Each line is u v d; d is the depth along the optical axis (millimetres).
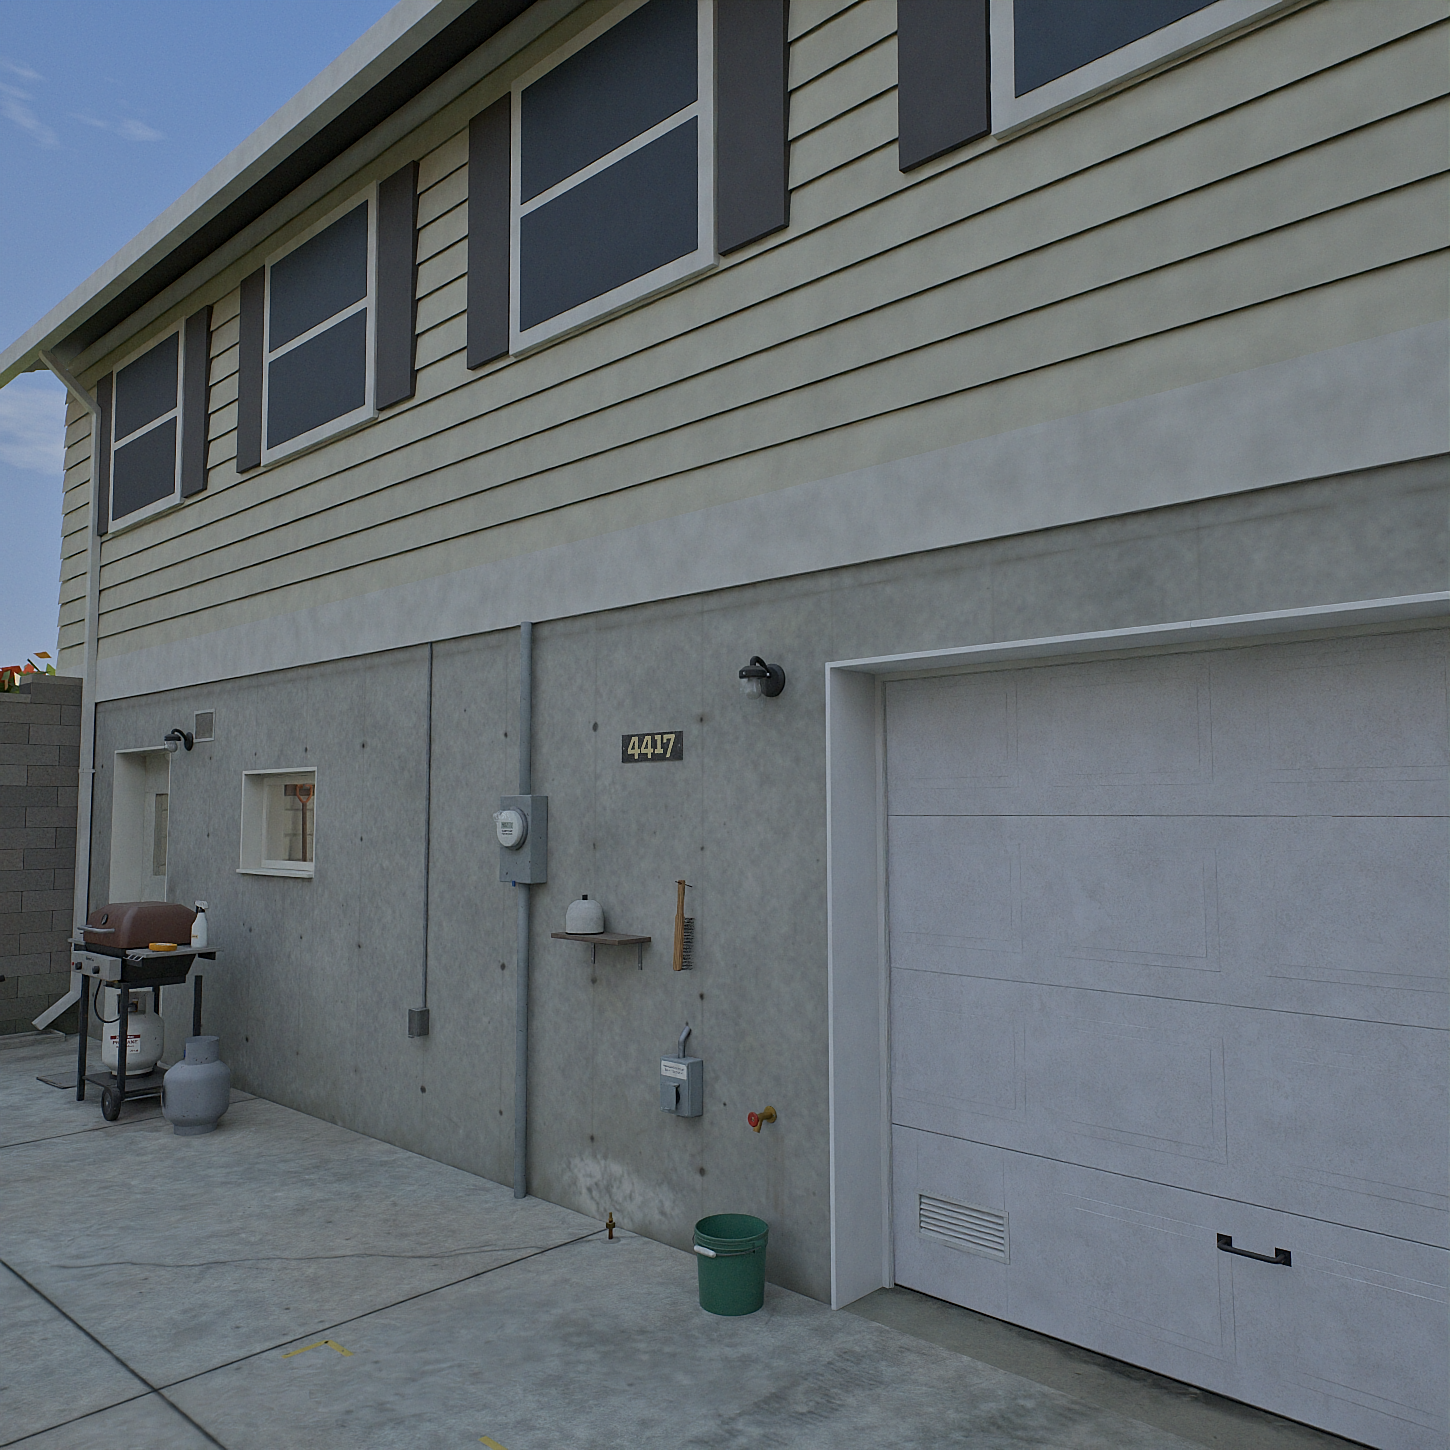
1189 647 3304
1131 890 3410
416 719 5624
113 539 8516
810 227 4025
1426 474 2713
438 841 5440
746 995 4070
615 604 4626
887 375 3777
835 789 3854
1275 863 3141
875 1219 3893
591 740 4718
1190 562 3076
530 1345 3484
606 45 4789
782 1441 2955
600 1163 4548
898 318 3759
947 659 3663
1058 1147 3525
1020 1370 3327
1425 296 2724
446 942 5351
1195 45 3111
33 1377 3325
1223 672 3260
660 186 4518
